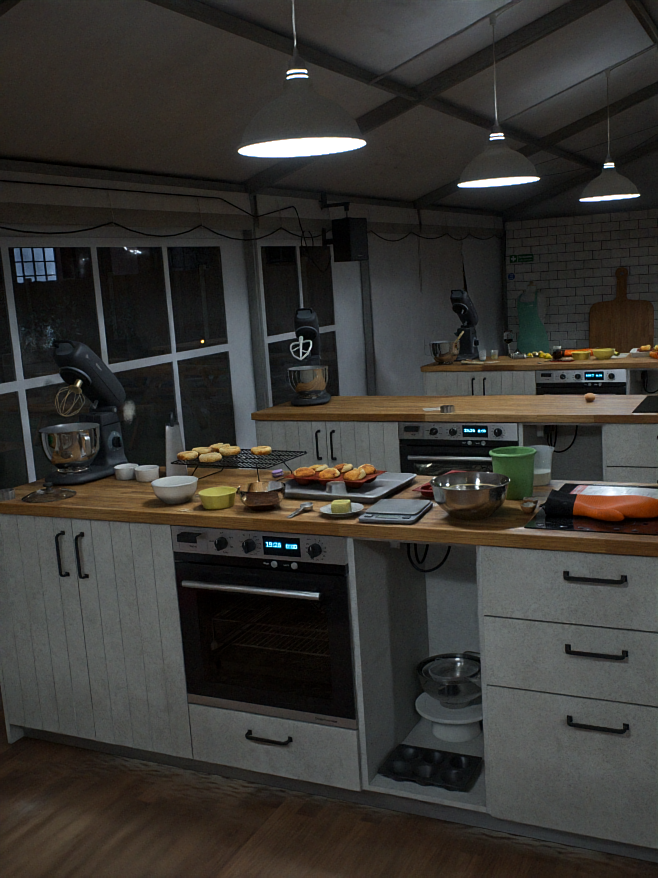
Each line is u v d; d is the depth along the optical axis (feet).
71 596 10.546
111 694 10.553
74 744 11.230
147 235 16.135
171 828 9.417
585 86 22.113
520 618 8.335
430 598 10.789
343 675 9.193
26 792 10.282
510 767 8.600
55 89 11.991
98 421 11.850
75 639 10.638
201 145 16.158
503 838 8.891
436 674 10.516
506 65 18.232
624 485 9.514
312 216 21.869
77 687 10.759
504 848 8.738
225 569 9.571
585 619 8.046
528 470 9.227
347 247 21.889
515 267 36.507
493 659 8.479
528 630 8.286
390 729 9.882
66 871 8.832
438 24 14.774
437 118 20.195
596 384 20.864
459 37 15.726
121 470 11.453
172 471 11.457
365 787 9.400
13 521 10.722
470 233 32.769
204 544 9.624
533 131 24.939
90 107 12.913
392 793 9.277
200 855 8.941
